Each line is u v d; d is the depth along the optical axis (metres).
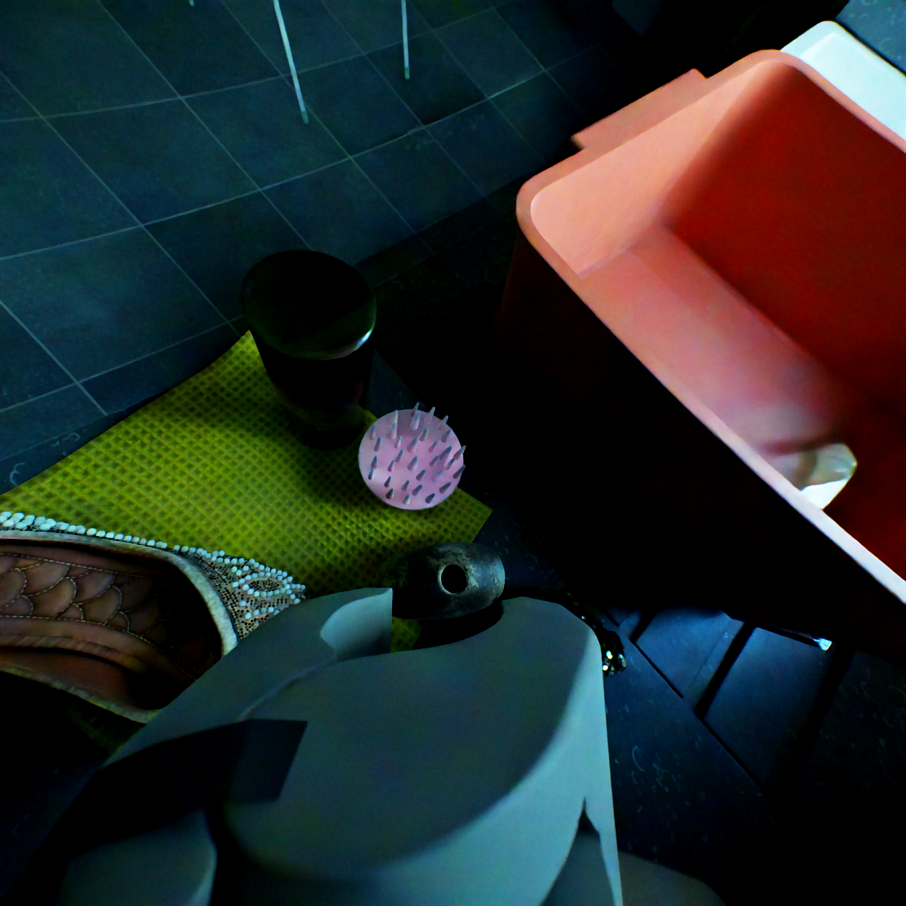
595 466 0.360
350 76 1.841
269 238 1.482
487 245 0.448
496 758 0.059
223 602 0.243
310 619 0.106
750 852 0.304
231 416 0.322
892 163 0.360
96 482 0.289
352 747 0.061
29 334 1.203
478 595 0.249
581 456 0.369
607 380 0.279
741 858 0.302
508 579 0.326
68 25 1.575
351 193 1.639
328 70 1.821
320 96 1.764
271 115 1.670
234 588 0.251
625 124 0.308
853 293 0.401
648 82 2.310
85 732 0.249
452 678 0.078
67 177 1.387
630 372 0.258
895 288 0.386
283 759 0.059
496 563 0.267
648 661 0.331
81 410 1.160
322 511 0.312
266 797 0.054
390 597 0.158
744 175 0.411
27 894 0.053
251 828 0.051
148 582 0.263
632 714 0.314
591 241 0.388
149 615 0.257
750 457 0.229
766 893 0.299
